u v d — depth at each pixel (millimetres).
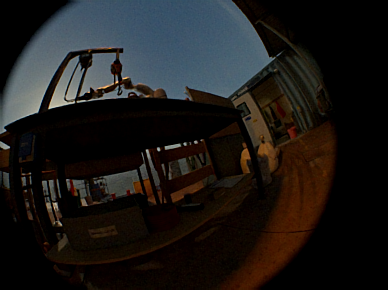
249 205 619
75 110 265
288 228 164
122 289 129
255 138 2635
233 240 358
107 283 144
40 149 183
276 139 3190
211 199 593
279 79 1560
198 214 464
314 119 826
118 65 719
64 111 240
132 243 307
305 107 1037
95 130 434
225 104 2059
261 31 786
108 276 199
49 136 295
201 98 1691
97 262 161
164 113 432
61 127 242
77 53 645
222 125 964
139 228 357
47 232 178
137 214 379
